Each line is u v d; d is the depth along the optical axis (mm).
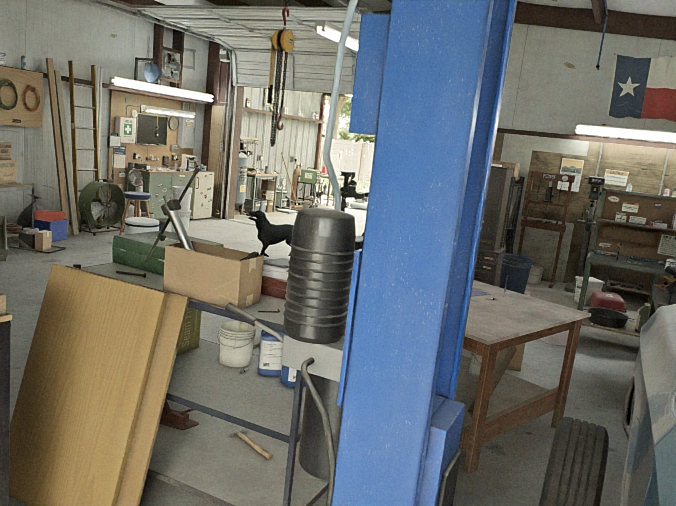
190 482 2709
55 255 7252
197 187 10942
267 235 8061
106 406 2572
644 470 1549
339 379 1433
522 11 8940
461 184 1250
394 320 1352
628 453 1836
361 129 1347
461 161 1244
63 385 2682
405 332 1344
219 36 10170
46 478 2638
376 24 1302
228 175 11449
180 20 9041
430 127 1263
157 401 2511
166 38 10403
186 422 3218
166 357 2527
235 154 11495
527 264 4956
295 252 1427
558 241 8677
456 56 1222
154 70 9503
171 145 10881
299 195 15728
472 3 1196
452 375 1549
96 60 9168
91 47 9042
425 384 1339
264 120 13504
